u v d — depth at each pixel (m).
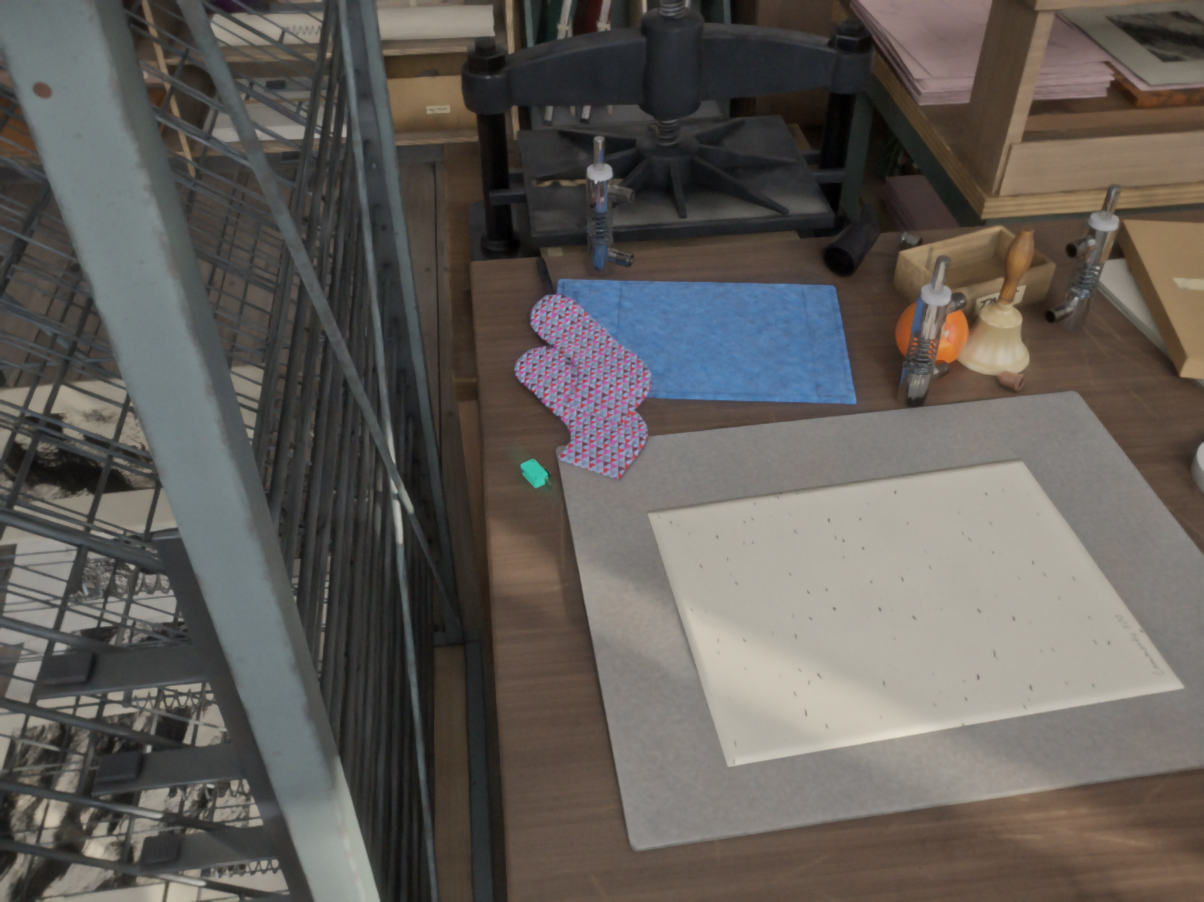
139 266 0.345
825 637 0.942
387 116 1.273
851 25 1.586
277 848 0.624
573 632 0.954
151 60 3.148
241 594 0.447
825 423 1.151
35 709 0.587
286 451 0.637
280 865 0.636
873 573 0.996
